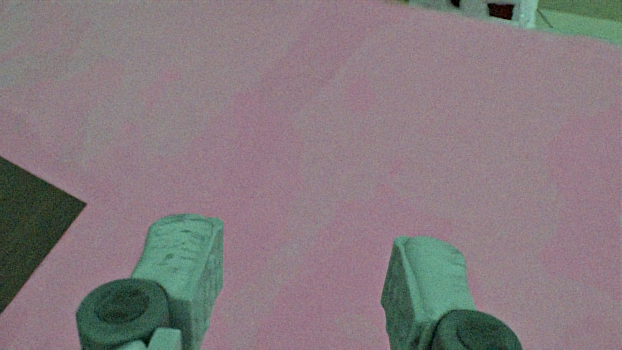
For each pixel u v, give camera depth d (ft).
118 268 0.946
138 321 0.235
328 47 1.063
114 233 0.991
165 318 0.245
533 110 0.868
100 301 0.241
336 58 1.046
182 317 0.264
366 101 0.983
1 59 1.400
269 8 1.160
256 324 0.823
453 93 0.929
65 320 0.916
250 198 0.955
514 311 0.737
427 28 0.999
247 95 1.082
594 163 0.802
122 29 1.302
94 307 0.240
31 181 1.114
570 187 0.799
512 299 0.746
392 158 0.914
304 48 1.083
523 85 0.890
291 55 1.088
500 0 1.100
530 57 0.905
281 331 0.807
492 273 0.772
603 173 0.792
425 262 0.293
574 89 0.858
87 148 1.134
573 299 0.725
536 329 0.717
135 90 1.190
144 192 1.026
